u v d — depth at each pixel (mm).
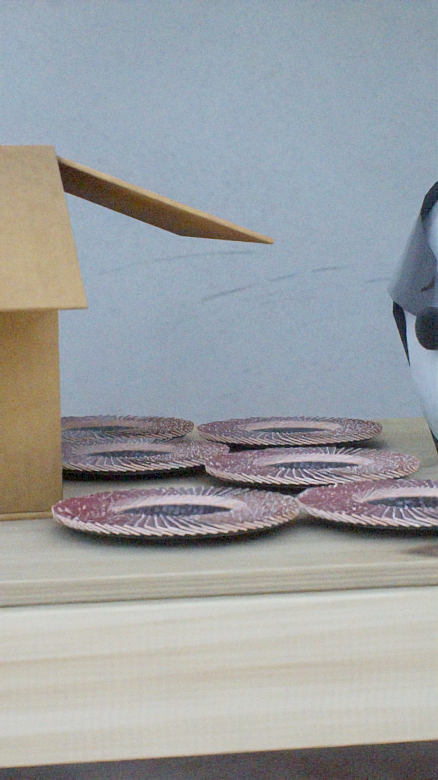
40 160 983
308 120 1948
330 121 1952
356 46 1949
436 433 1170
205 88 1928
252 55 1932
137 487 1117
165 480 1142
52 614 844
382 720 874
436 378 1138
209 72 1927
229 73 1930
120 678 852
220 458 1136
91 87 1909
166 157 1928
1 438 1003
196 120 1929
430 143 1972
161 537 914
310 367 1974
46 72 1900
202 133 1932
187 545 930
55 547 930
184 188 1934
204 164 1935
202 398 1959
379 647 871
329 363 1977
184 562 887
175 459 1136
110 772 1301
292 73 1941
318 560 886
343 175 1960
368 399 1988
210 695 860
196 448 1185
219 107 1932
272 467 1136
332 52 1945
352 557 892
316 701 868
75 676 849
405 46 1957
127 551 916
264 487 1109
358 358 1982
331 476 1062
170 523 920
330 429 1300
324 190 1958
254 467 1097
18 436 1004
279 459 1146
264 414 1971
